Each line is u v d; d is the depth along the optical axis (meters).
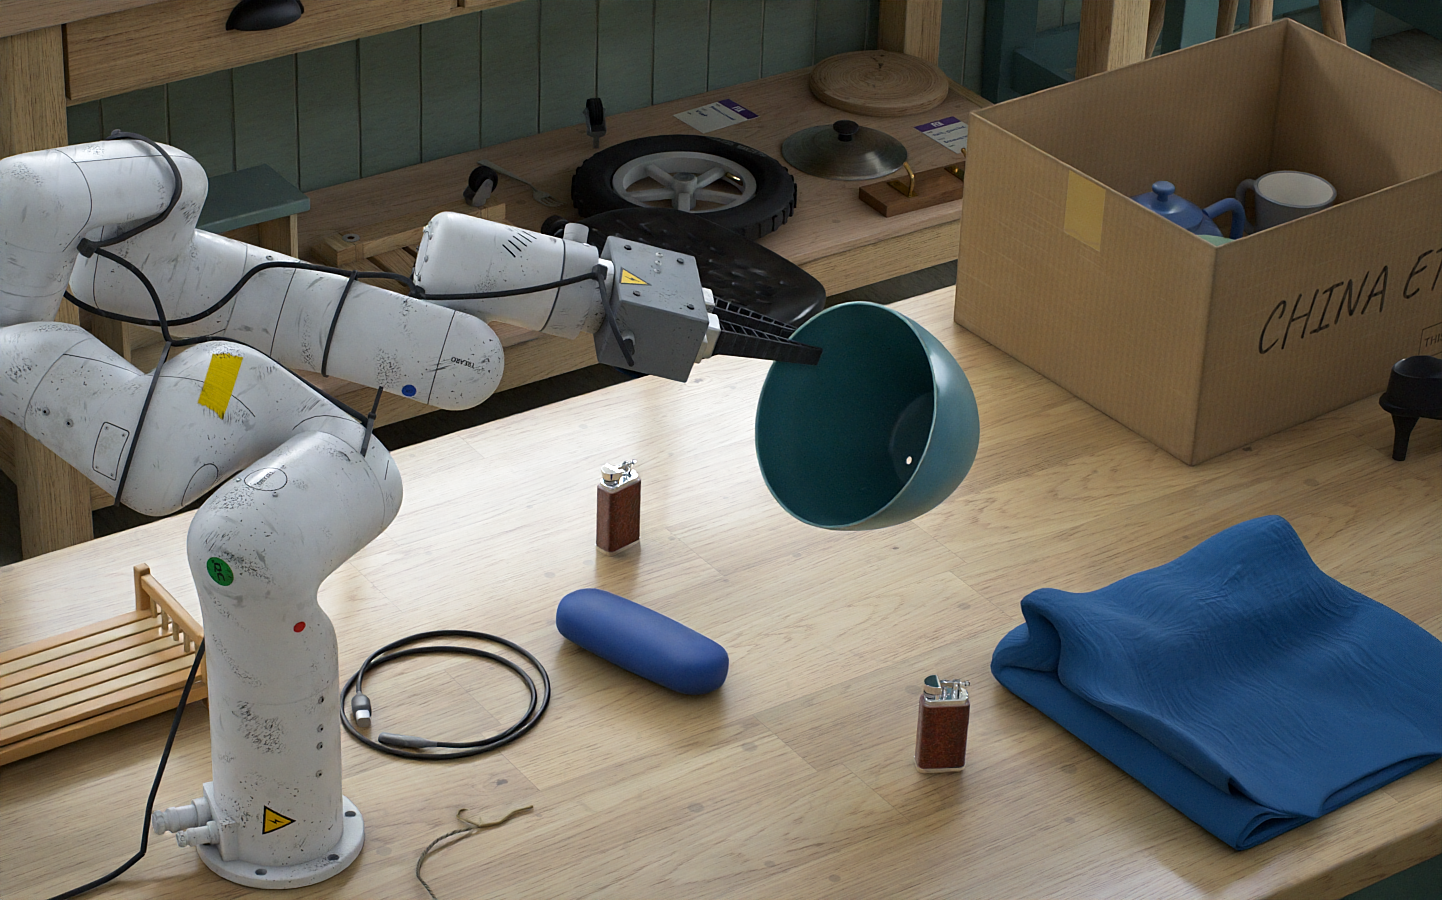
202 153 4.823
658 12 5.171
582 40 5.114
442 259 2.668
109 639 2.755
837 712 2.754
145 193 2.546
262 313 2.631
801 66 5.379
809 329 2.771
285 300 2.631
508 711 2.740
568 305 2.696
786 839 2.608
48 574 2.888
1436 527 3.027
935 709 2.655
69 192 2.499
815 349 2.769
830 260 4.827
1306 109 3.447
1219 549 2.853
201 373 2.481
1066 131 3.303
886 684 2.791
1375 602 2.831
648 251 2.769
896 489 2.813
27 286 2.511
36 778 2.640
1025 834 2.623
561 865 2.571
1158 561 2.964
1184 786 2.643
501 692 2.763
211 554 2.405
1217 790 2.631
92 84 4.012
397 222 4.737
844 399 2.823
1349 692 2.768
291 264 2.626
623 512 2.929
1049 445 3.128
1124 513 3.031
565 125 5.168
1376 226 3.117
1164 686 2.745
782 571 2.931
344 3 4.161
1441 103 3.294
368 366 2.614
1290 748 2.711
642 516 3.000
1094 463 3.103
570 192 4.919
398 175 4.949
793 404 2.804
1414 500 3.066
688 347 2.708
